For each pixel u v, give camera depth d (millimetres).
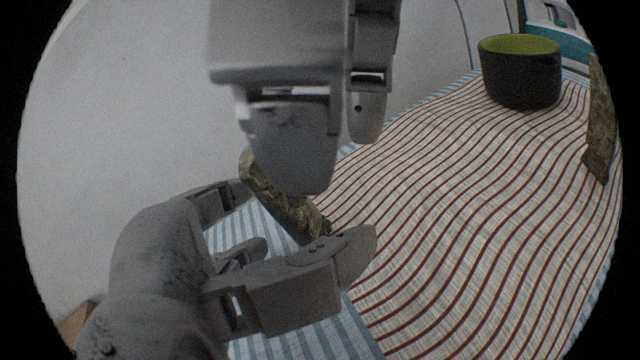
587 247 99
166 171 408
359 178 270
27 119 221
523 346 88
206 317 81
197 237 113
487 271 135
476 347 105
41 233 321
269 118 56
